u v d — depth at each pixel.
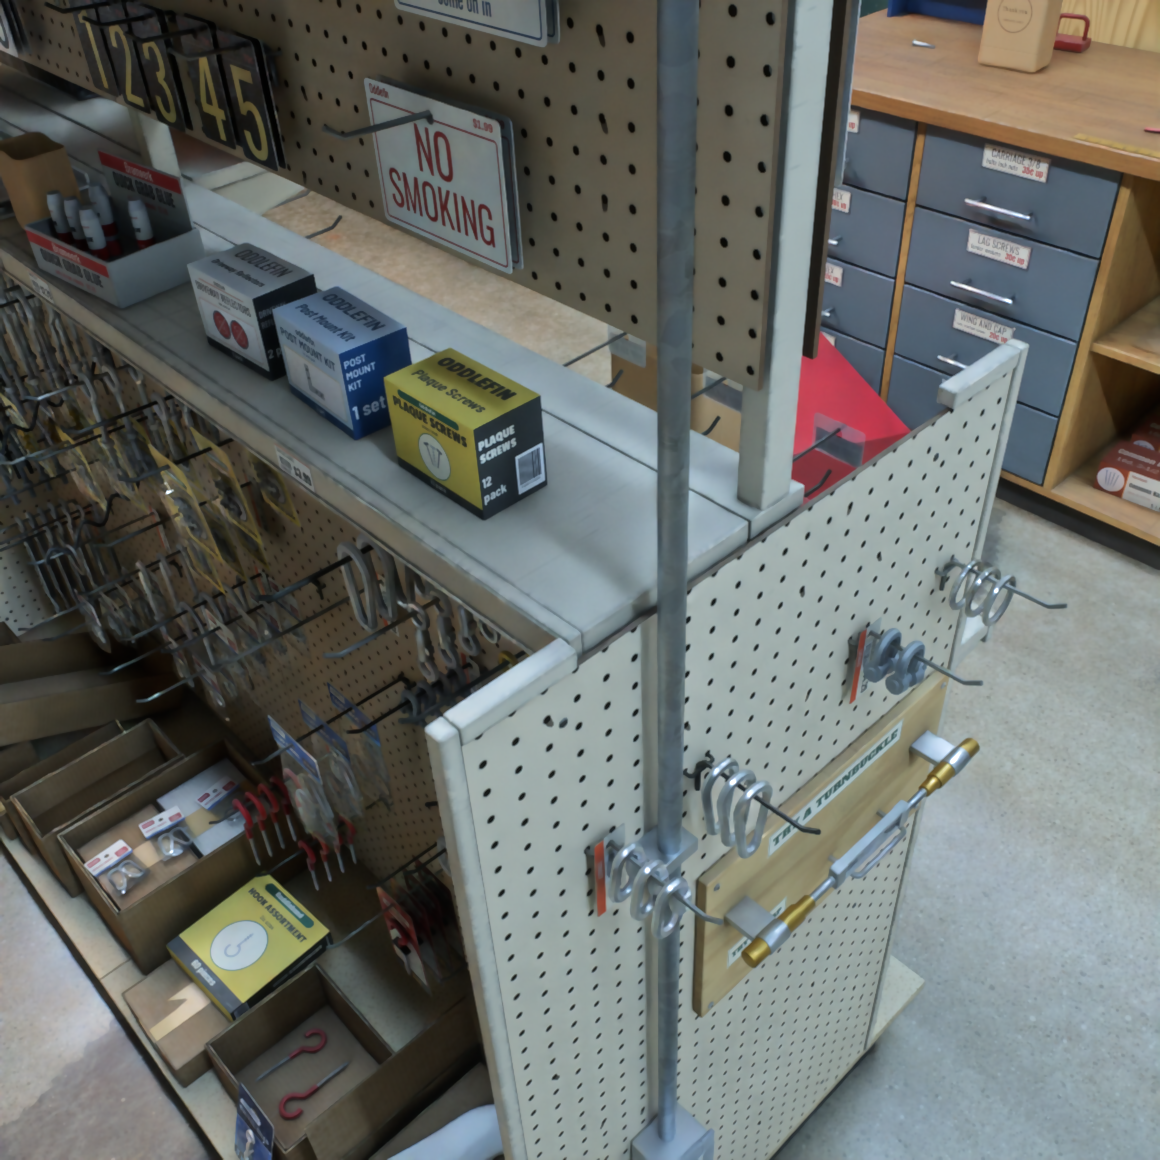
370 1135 1.459
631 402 0.918
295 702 1.803
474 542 0.785
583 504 0.813
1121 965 1.882
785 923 1.008
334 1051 1.695
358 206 0.976
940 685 1.146
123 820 1.882
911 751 1.167
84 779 1.979
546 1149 1.015
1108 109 2.358
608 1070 1.032
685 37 0.495
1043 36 2.509
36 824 1.956
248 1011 1.632
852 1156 1.669
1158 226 2.423
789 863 1.077
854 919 1.346
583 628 0.714
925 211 2.587
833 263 2.843
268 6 0.934
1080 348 2.472
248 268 0.961
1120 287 2.429
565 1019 0.922
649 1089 1.126
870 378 2.926
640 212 0.729
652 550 0.770
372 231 4.297
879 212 2.677
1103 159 2.212
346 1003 1.641
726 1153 1.413
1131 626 2.492
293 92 0.967
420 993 1.765
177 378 0.998
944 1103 1.722
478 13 0.709
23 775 1.963
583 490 0.826
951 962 1.899
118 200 1.175
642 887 0.786
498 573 0.759
